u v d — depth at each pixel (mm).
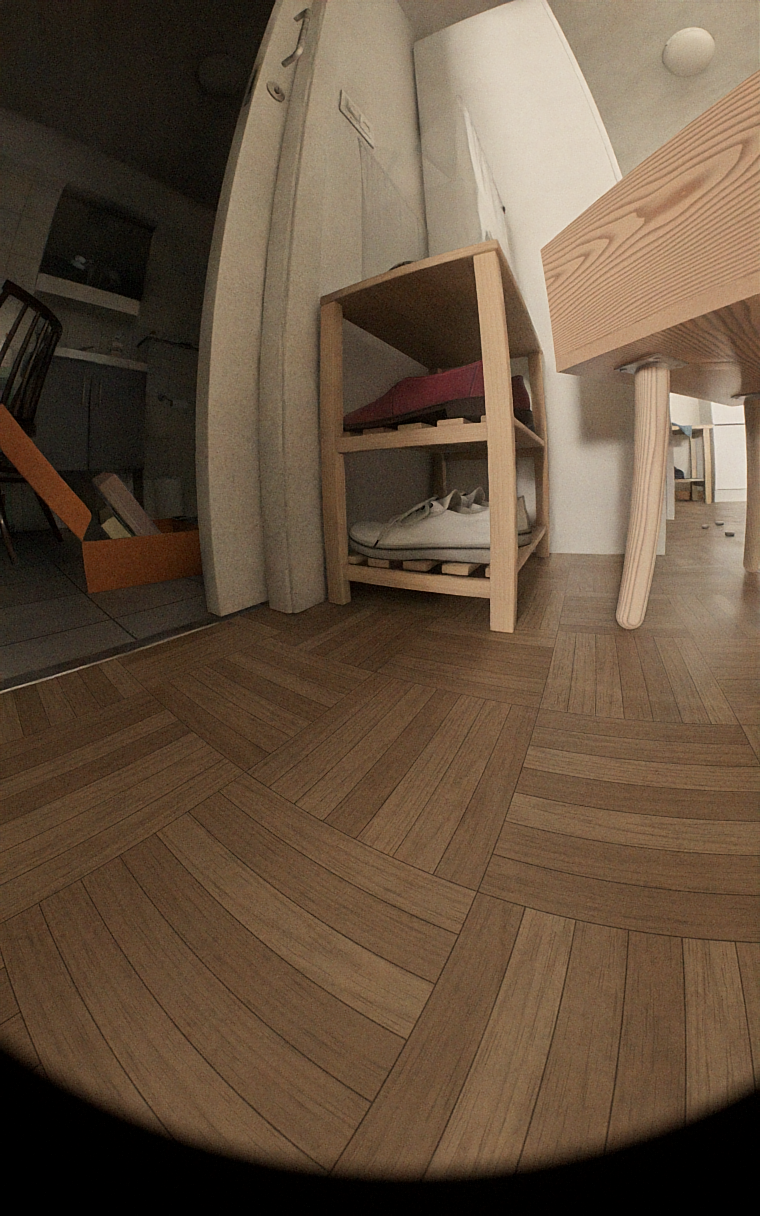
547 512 761
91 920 61
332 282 574
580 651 329
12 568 591
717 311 207
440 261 418
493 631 403
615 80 1124
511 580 393
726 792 122
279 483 473
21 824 90
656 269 249
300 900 98
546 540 763
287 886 104
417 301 526
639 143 1519
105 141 1240
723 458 1609
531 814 145
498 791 166
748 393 436
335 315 511
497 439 397
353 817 150
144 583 579
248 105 420
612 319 309
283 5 413
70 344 1415
